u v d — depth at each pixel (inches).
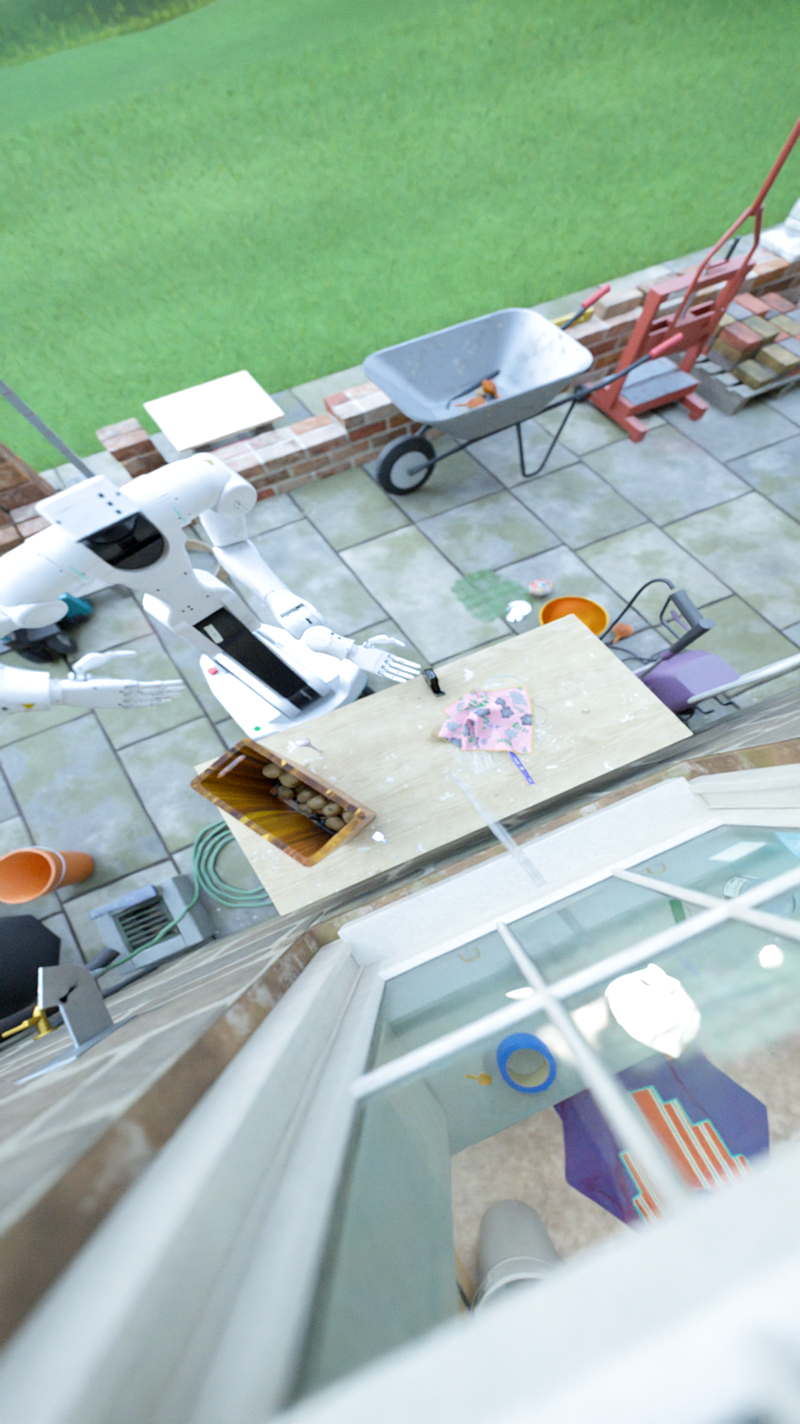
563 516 85.79
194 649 80.10
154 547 30.62
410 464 80.79
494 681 44.83
